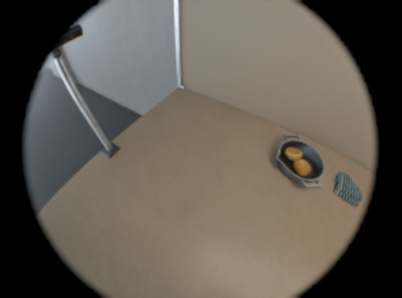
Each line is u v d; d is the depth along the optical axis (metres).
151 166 0.609
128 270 0.400
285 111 0.719
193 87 0.912
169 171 0.600
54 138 1.624
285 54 0.554
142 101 1.677
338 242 0.456
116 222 0.478
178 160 0.632
